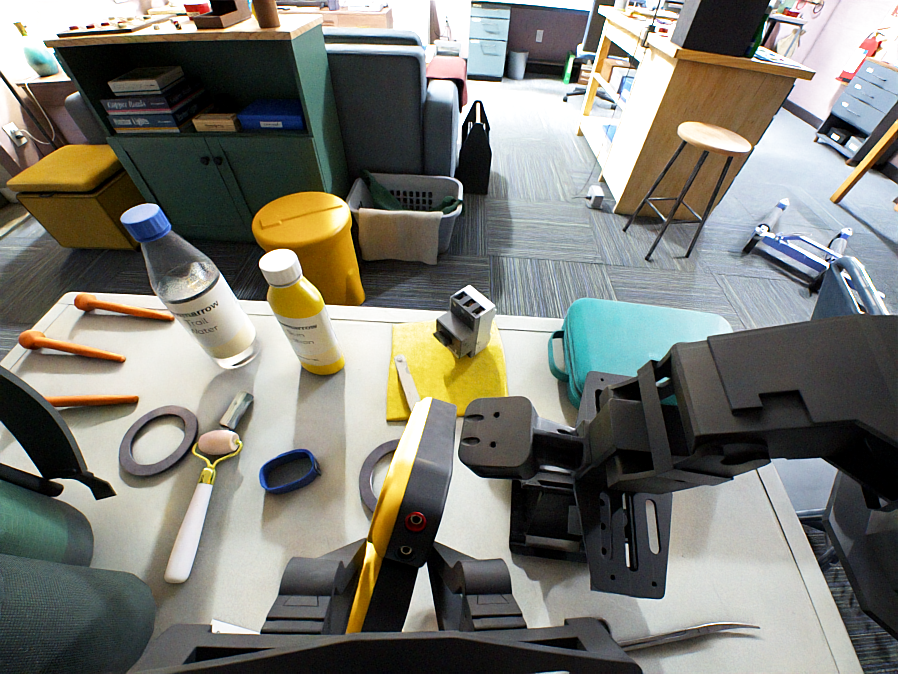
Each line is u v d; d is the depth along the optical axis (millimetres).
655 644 275
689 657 273
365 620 175
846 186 2313
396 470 177
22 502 229
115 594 218
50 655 160
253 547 313
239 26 1079
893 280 1847
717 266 1812
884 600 288
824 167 2851
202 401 404
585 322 419
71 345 426
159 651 88
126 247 1620
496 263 1728
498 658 91
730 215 2167
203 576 296
